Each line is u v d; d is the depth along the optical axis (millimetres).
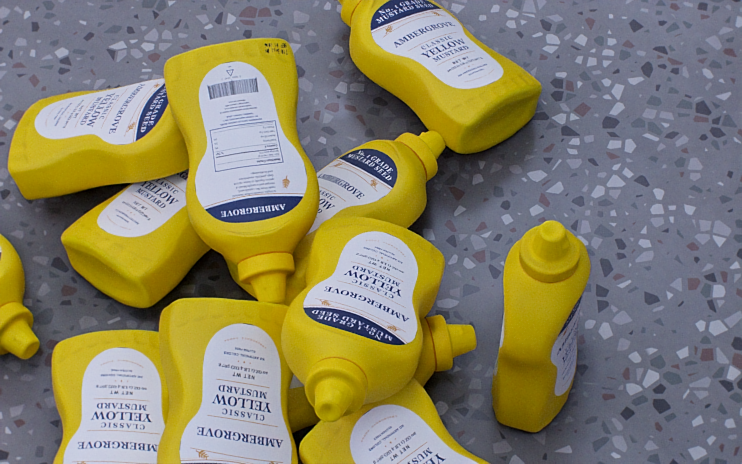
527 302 1418
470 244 1624
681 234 1629
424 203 1593
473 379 1554
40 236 1628
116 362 1496
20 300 1553
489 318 1585
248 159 1497
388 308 1432
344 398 1371
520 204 1646
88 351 1501
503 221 1636
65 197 1650
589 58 1731
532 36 1745
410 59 1654
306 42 1741
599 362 1562
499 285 1602
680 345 1571
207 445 1417
